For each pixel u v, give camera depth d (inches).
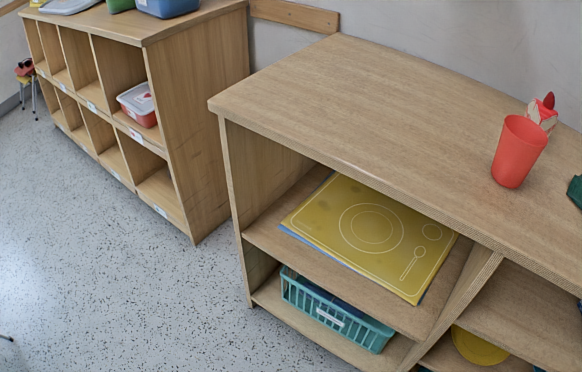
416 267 31.32
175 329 42.61
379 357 37.11
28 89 85.43
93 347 39.42
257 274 41.67
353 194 37.74
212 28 36.33
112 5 35.60
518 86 26.10
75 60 47.99
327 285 30.33
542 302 22.53
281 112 23.18
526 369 26.25
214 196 50.78
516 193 18.27
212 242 52.72
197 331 42.63
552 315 21.57
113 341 40.46
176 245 52.12
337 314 40.42
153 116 41.84
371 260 31.95
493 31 24.83
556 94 23.92
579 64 20.94
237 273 49.09
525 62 24.44
